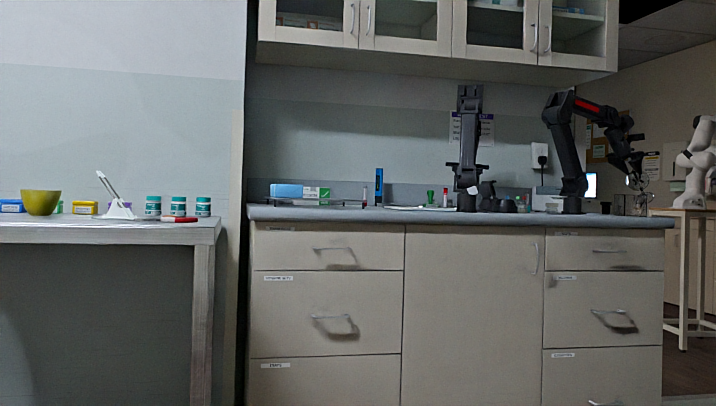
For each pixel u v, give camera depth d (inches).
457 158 92.50
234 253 71.75
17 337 66.22
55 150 67.33
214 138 71.40
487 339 68.05
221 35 71.72
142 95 69.56
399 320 65.64
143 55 69.63
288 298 62.83
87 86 68.18
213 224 53.19
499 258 68.51
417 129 91.03
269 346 62.32
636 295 72.68
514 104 94.86
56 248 67.24
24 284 66.44
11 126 66.31
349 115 88.58
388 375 65.28
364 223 64.94
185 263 70.47
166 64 70.22
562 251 70.40
